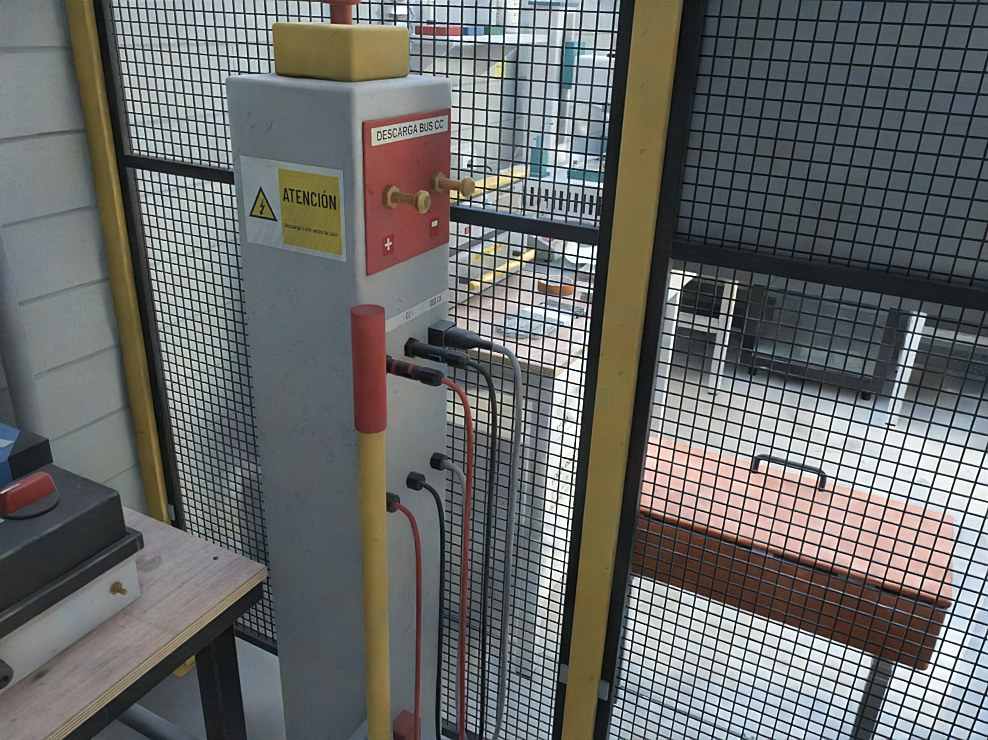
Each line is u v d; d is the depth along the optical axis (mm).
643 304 1012
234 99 804
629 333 1030
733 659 1928
